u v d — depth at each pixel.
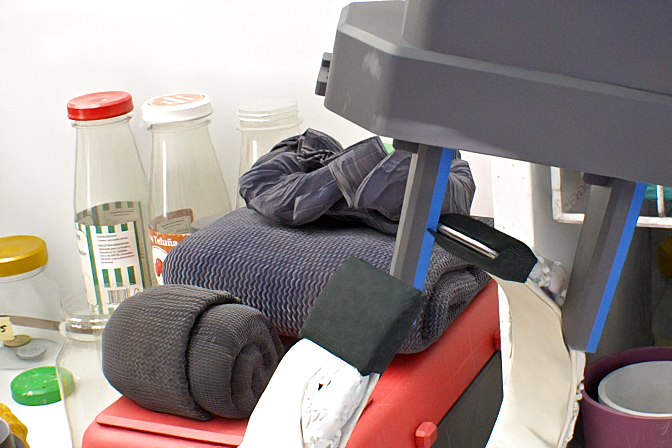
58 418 0.846
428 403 0.593
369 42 0.320
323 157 0.621
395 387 0.576
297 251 0.606
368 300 0.312
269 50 0.864
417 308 0.312
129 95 0.876
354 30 0.325
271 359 0.553
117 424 0.549
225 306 0.551
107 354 0.558
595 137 0.321
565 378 0.408
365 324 0.308
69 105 0.863
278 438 0.305
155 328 0.546
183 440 0.536
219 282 0.603
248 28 0.866
